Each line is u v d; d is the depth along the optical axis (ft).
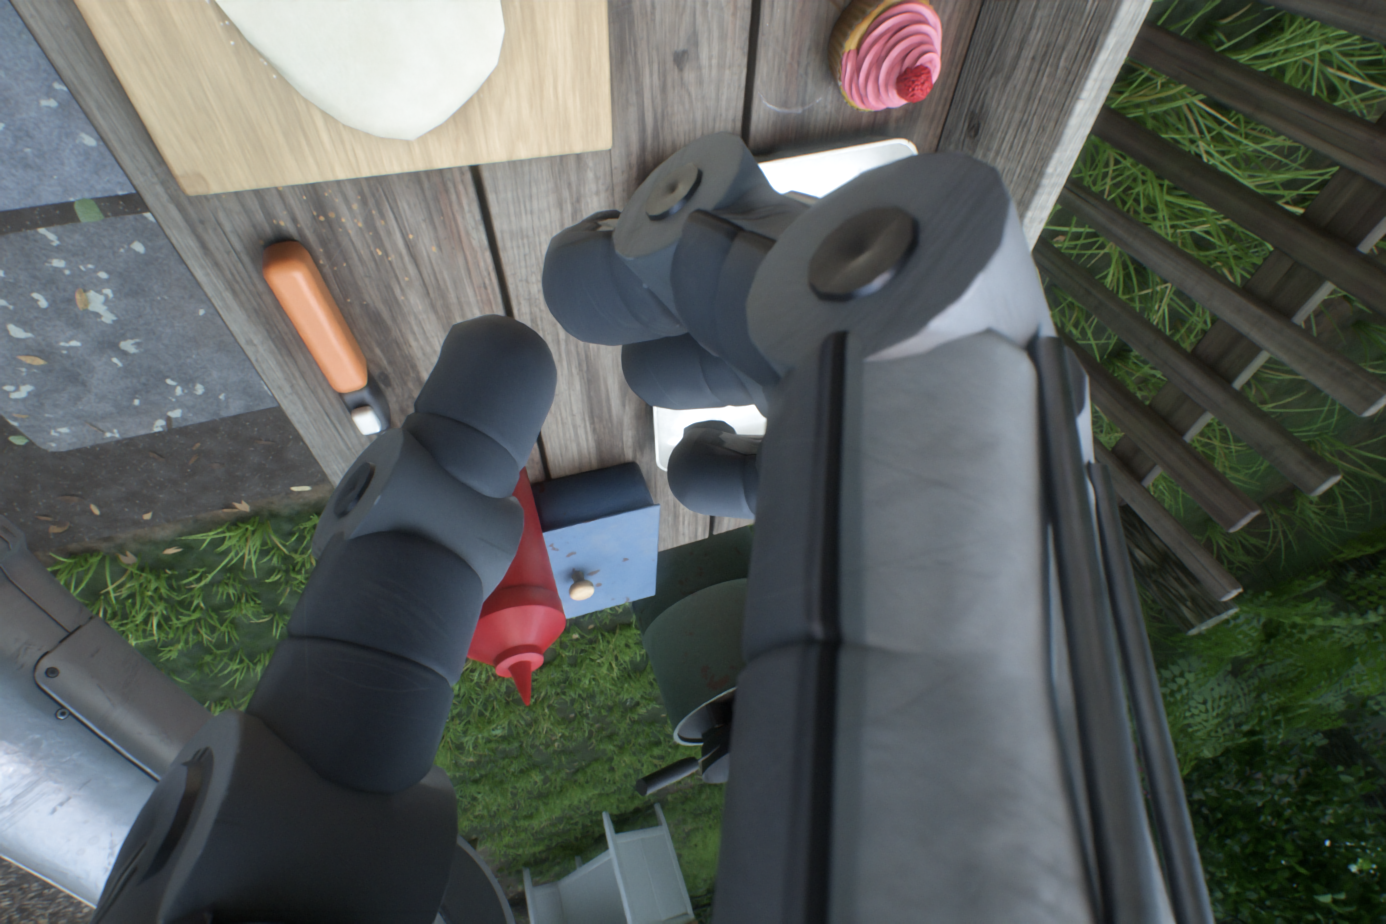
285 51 1.009
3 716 0.742
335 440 1.721
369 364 1.582
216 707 7.156
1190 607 3.338
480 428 0.265
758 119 1.436
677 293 0.191
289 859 0.174
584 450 2.071
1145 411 3.307
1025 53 1.328
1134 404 3.348
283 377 1.533
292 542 5.640
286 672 0.204
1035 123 1.347
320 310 1.329
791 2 1.279
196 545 5.311
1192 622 3.323
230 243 1.276
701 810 20.549
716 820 22.505
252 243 1.290
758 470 0.308
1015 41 1.343
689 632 3.226
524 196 1.396
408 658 0.219
